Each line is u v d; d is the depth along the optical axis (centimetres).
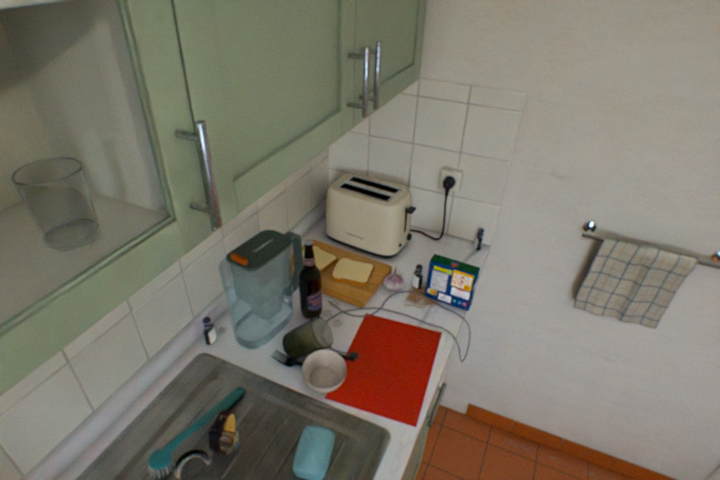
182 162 53.9
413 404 99.9
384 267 137.6
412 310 125.0
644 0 101.2
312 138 82.1
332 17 78.7
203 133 49.8
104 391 92.4
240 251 104.7
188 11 48.6
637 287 128.8
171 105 50.0
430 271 124.2
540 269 148.4
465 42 122.6
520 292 156.3
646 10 102.0
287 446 91.6
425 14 123.3
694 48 101.7
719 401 144.4
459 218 151.1
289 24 67.6
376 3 93.6
